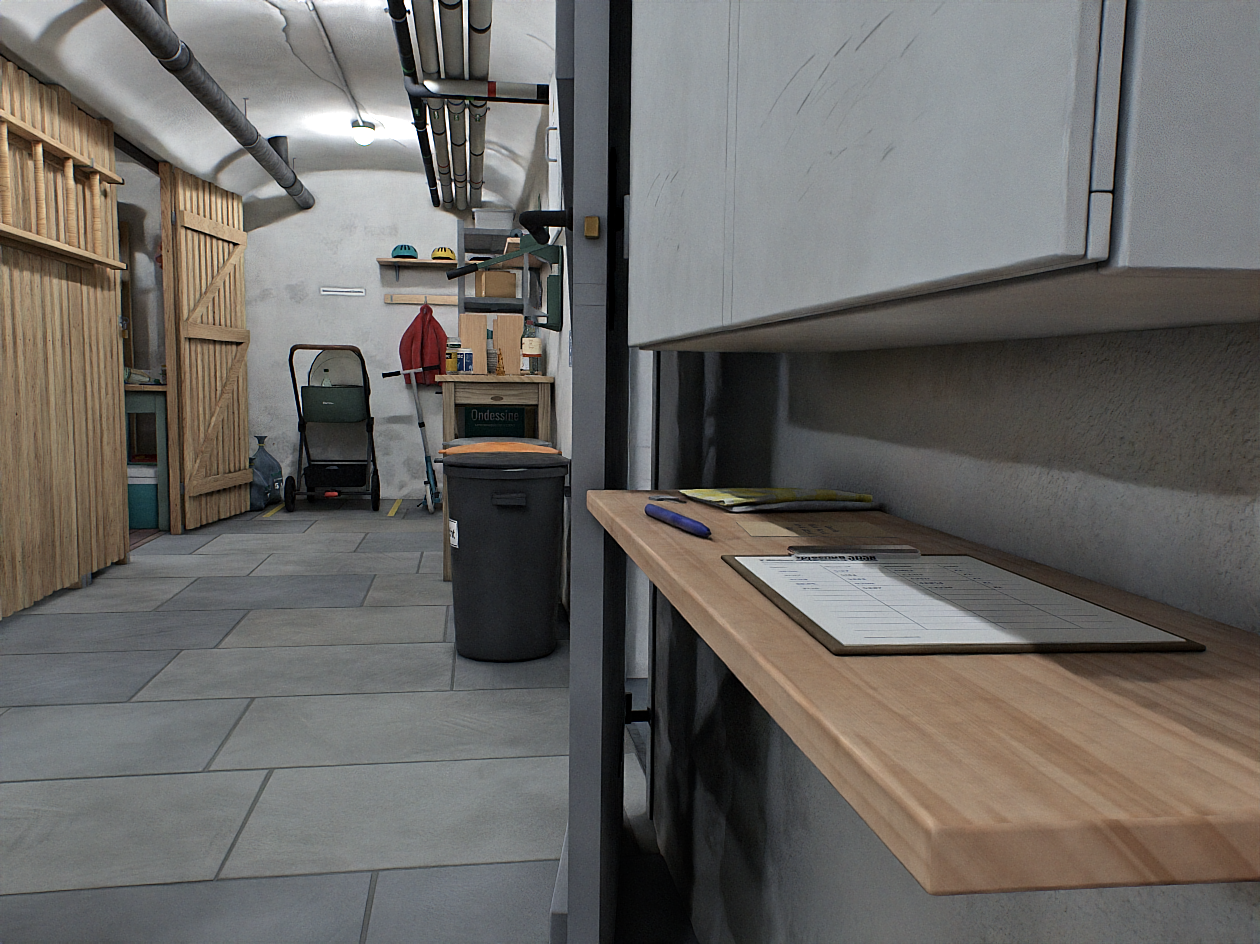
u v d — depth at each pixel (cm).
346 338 731.0
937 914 83.3
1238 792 29.2
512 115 512.0
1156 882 27.7
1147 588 57.1
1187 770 30.8
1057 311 42.0
